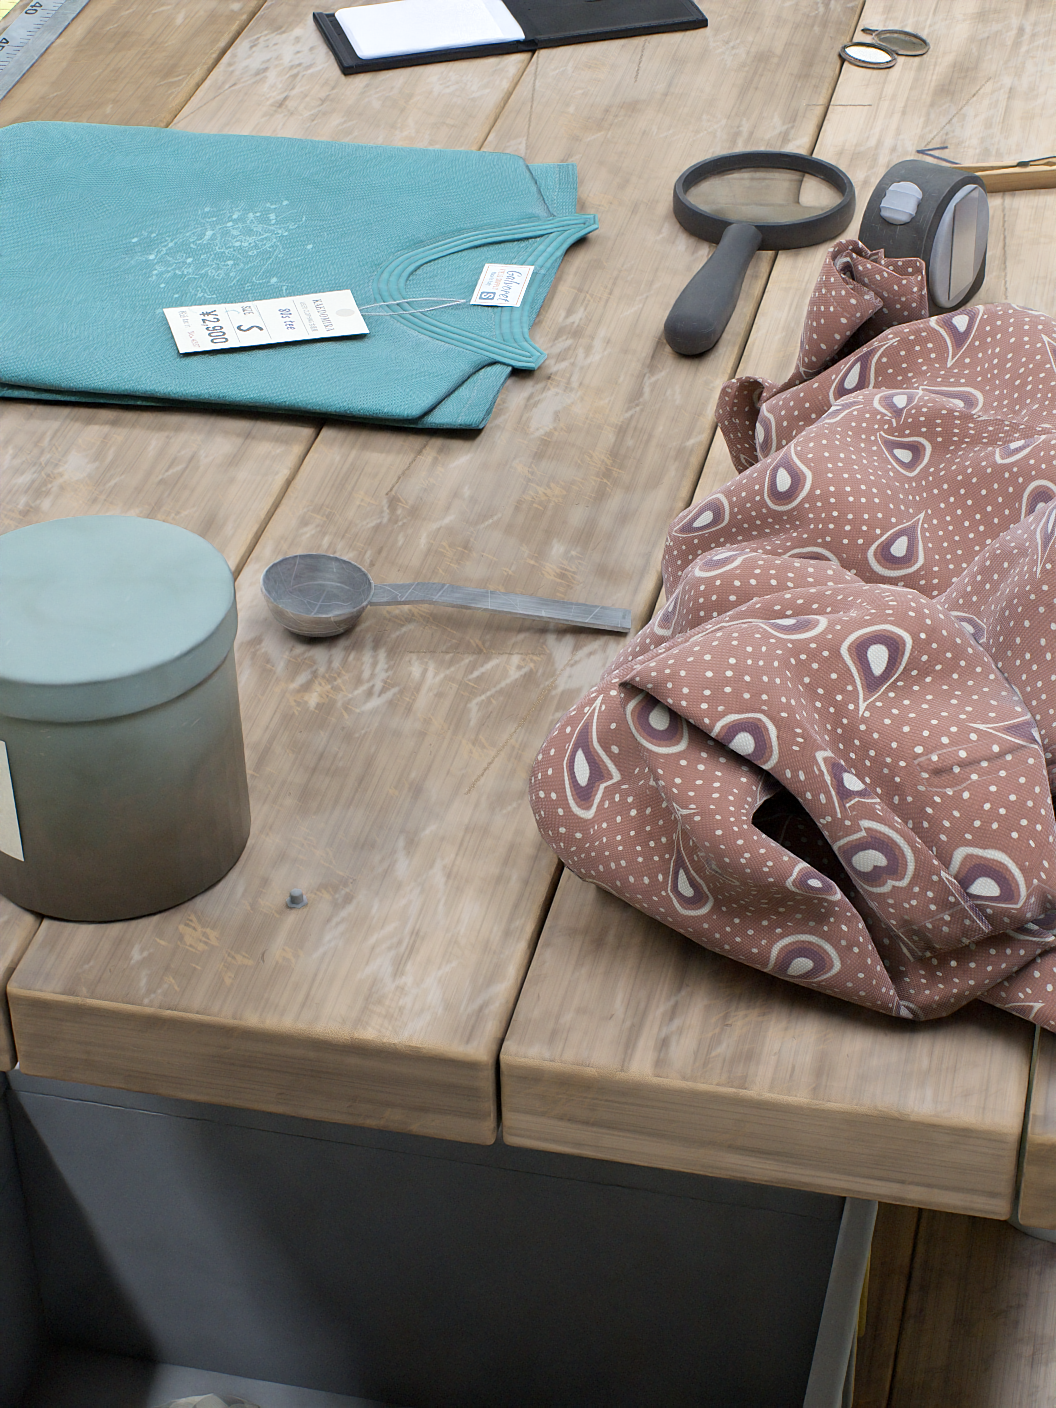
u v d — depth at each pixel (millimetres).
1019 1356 1691
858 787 829
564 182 1332
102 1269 1647
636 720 845
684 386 1193
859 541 953
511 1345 1601
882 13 1512
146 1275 1641
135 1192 1601
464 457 1150
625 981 890
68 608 888
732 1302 1537
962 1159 845
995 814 822
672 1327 1560
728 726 830
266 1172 1566
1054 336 1005
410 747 992
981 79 1440
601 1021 875
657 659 847
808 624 849
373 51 1467
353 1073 881
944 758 830
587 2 1521
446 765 983
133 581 899
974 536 962
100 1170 1597
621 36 1491
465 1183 1533
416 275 1267
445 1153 1523
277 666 1033
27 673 861
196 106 1434
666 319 1213
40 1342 1682
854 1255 1437
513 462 1146
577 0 1524
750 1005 879
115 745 877
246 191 1327
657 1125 866
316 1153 1547
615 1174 1502
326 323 1219
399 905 922
